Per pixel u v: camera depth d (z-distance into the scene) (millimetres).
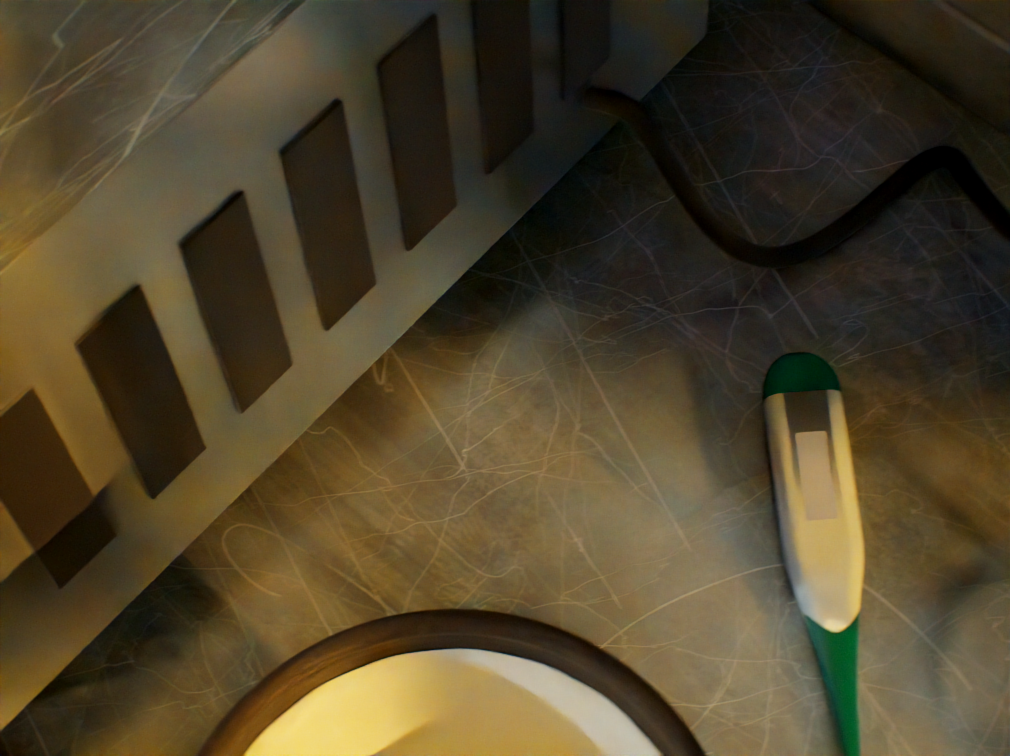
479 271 584
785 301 577
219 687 530
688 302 578
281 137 422
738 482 552
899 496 549
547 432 560
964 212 589
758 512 548
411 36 438
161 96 369
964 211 589
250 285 450
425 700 428
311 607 539
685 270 582
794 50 616
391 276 510
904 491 550
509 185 534
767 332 573
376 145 459
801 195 593
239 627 537
